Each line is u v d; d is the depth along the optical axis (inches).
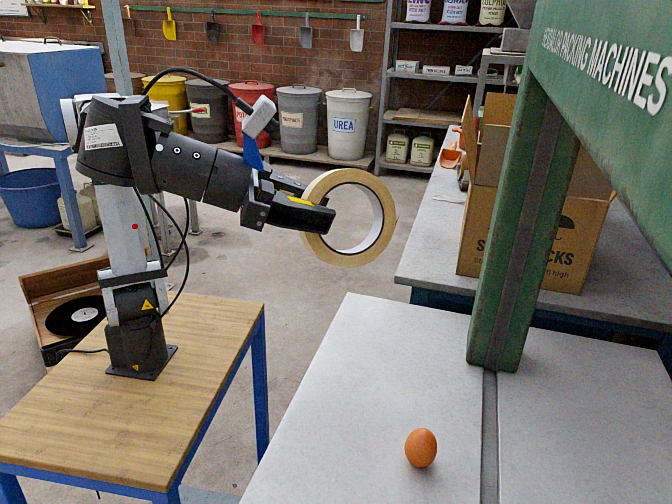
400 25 146.52
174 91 182.15
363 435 27.61
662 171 5.67
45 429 26.83
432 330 36.92
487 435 28.50
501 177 29.14
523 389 31.44
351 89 165.93
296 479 24.89
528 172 26.56
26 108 101.50
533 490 24.77
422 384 31.54
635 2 7.86
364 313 38.66
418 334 36.40
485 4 142.62
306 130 172.07
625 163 7.03
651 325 36.54
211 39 181.61
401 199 150.25
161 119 17.71
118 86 79.06
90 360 32.09
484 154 35.88
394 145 166.56
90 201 118.14
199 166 17.52
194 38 185.88
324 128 186.49
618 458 26.75
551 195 26.74
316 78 178.83
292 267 108.83
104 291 28.24
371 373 32.33
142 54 195.35
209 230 124.99
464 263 40.96
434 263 43.43
